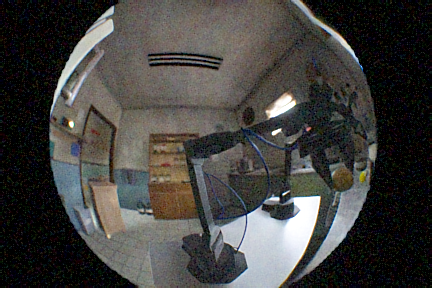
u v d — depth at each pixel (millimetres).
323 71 569
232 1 382
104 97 1157
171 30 746
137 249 433
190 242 257
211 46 1125
